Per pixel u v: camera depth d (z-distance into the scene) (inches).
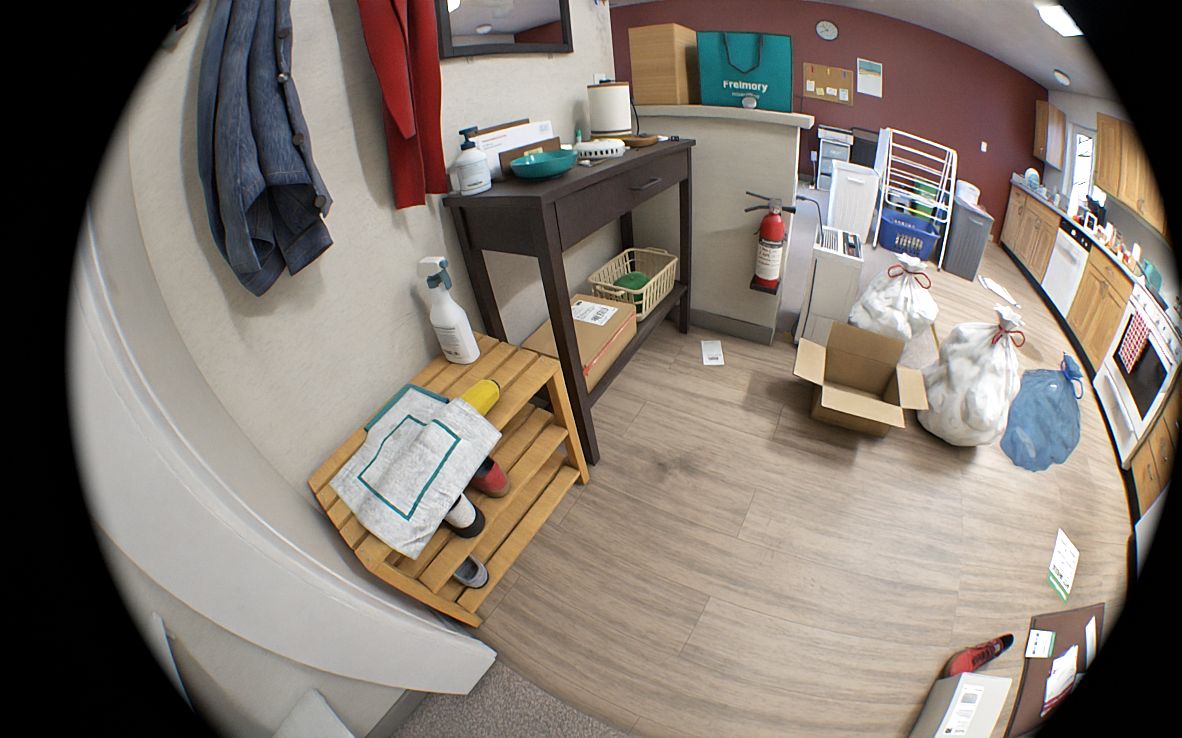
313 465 21.99
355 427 25.79
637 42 38.82
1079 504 18.94
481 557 31.04
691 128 43.18
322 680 10.94
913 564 27.06
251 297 15.15
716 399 50.16
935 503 31.90
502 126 29.29
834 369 48.78
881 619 23.56
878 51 89.75
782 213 44.54
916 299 45.94
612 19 136.39
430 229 28.19
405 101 17.12
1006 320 27.87
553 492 37.03
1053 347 48.41
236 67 5.03
